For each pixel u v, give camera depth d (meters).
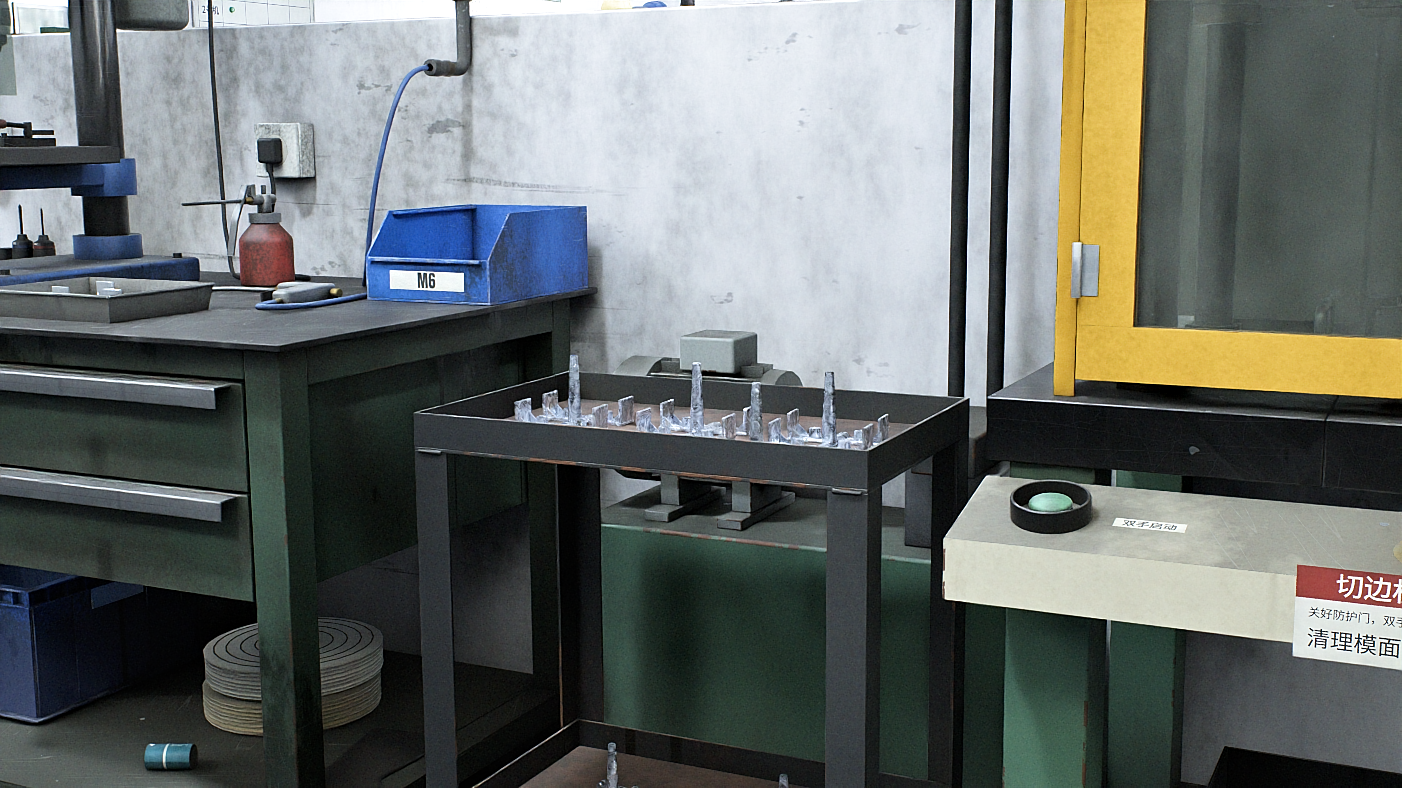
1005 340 2.128
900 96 2.142
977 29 2.084
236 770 2.115
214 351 1.825
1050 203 2.076
